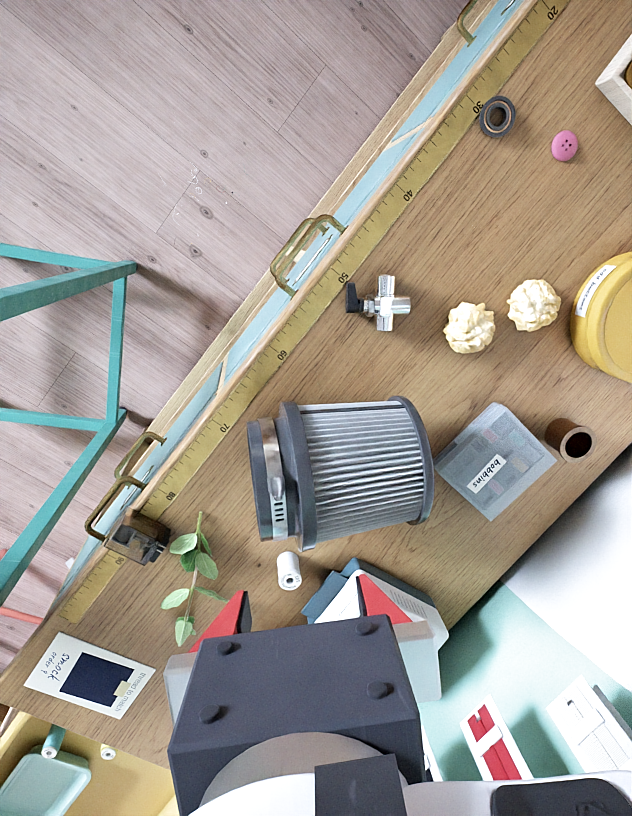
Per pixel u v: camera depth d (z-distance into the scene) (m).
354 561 0.610
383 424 0.470
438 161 0.490
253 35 1.193
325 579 0.629
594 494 0.650
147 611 0.607
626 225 0.539
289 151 1.282
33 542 0.808
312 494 0.427
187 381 1.332
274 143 1.272
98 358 1.378
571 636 0.565
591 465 0.631
